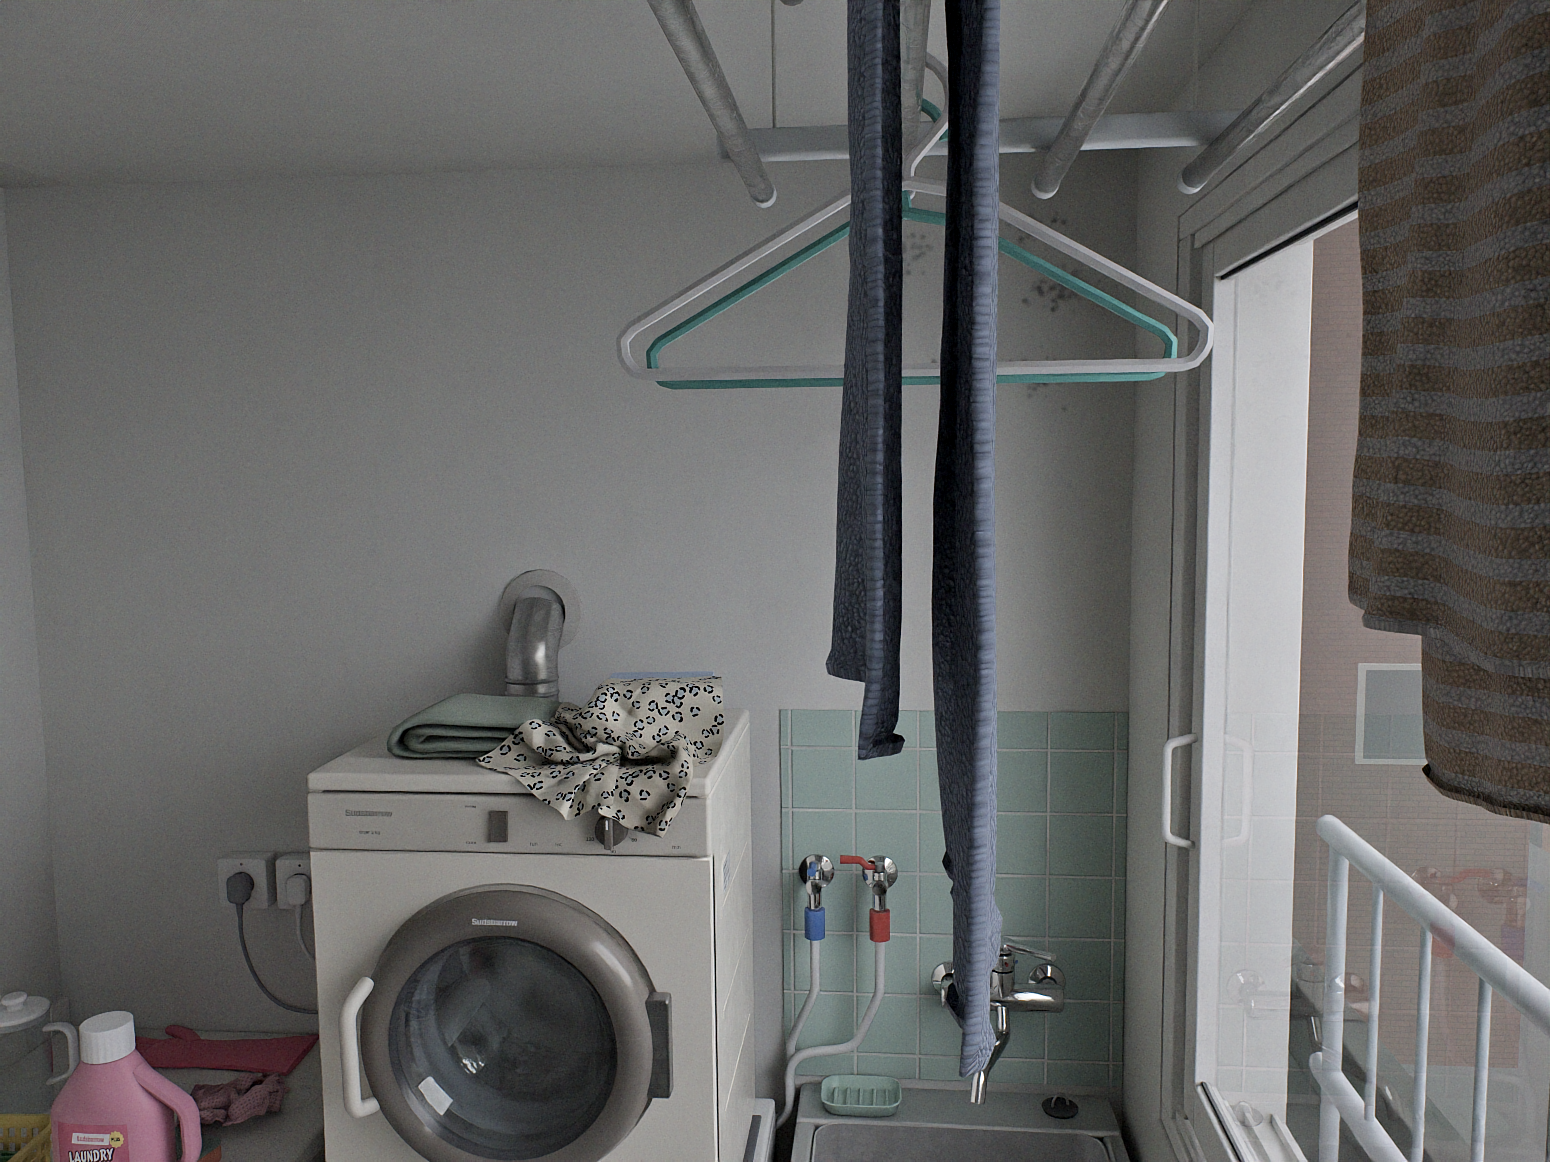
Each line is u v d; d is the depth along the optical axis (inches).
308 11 46.21
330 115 60.03
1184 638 58.80
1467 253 20.30
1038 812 72.12
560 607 73.17
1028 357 69.69
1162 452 62.17
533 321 72.35
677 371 31.84
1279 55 43.36
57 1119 56.21
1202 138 38.33
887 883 71.38
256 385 74.46
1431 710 24.43
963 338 13.47
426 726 58.20
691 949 54.62
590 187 71.22
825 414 71.17
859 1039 72.59
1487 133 19.38
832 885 73.83
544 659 70.86
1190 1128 60.44
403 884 55.70
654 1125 55.65
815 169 69.83
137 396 75.29
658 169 70.72
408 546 74.51
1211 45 51.32
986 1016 13.22
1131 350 69.08
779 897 74.38
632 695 58.08
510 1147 55.29
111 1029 56.24
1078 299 69.09
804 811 73.54
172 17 46.66
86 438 75.90
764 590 72.57
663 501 72.65
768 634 72.82
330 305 73.49
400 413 73.72
